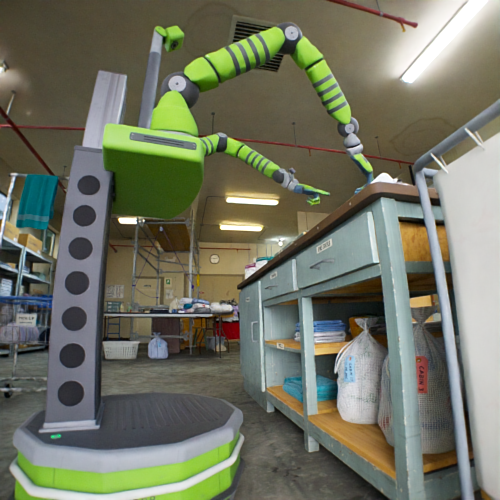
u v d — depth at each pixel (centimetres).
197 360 445.4
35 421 70.2
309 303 125.6
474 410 45.1
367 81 340.2
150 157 80.3
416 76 328.1
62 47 271.9
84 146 84.8
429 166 499.8
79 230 79.2
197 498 60.8
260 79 338.4
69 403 67.9
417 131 437.0
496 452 40.6
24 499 57.0
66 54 280.5
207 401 99.1
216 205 713.8
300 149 490.7
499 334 42.2
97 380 76.7
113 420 75.2
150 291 939.8
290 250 130.5
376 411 96.9
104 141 73.6
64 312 72.8
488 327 44.1
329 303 196.7
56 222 698.1
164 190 101.0
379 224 75.4
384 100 372.3
